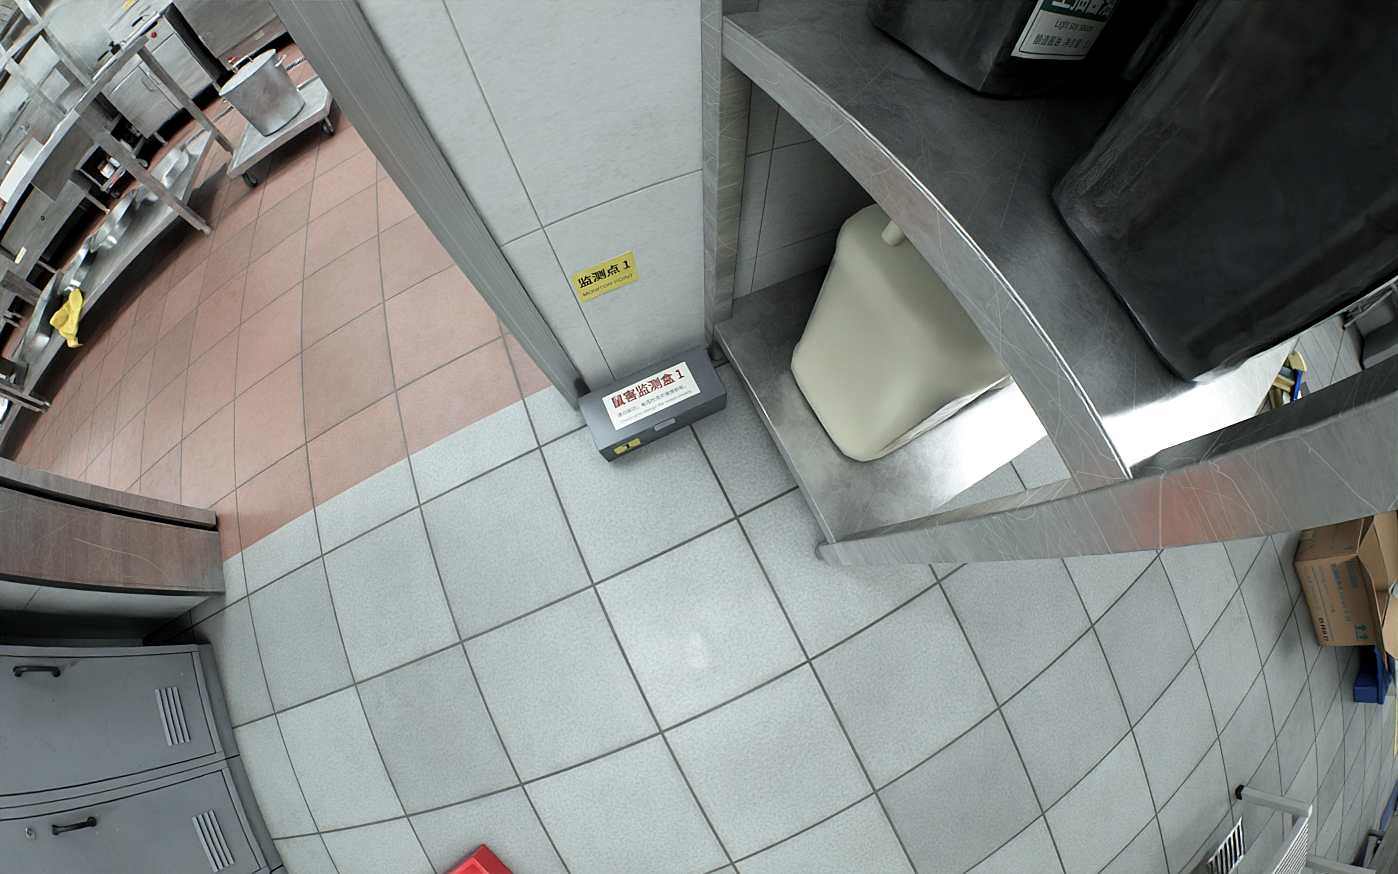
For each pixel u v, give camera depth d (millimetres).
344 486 799
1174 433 150
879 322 401
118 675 395
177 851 310
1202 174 102
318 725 641
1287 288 87
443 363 883
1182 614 674
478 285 441
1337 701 490
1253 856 399
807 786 628
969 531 282
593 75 295
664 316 702
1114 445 150
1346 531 519
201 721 543
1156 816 528
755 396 686
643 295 624
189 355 934
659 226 506
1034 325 170
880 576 738
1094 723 623
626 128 359
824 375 580
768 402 681
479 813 607
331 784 602
